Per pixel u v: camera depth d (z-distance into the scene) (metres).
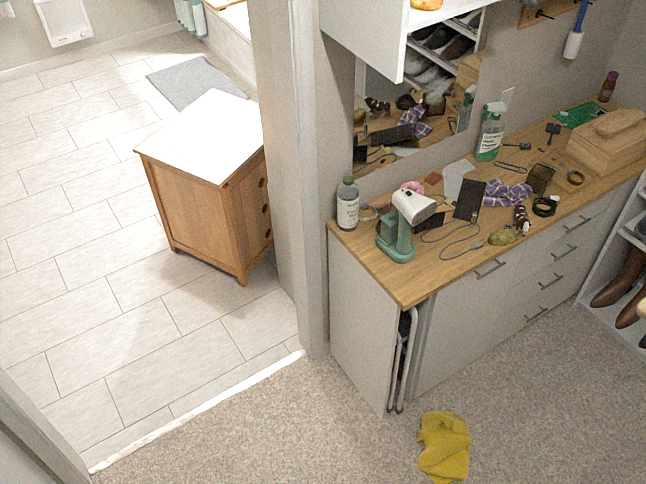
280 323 2.842
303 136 1.715
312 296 2.322
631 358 2.665
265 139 2.259
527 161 2.253
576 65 2.360
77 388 2.617
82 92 4.346
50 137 3.956
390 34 1.251
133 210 3.430
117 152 3.824
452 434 2.264
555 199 2.091
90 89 4.373
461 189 2.078
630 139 2.132
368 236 1.989
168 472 2.343
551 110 2.480
